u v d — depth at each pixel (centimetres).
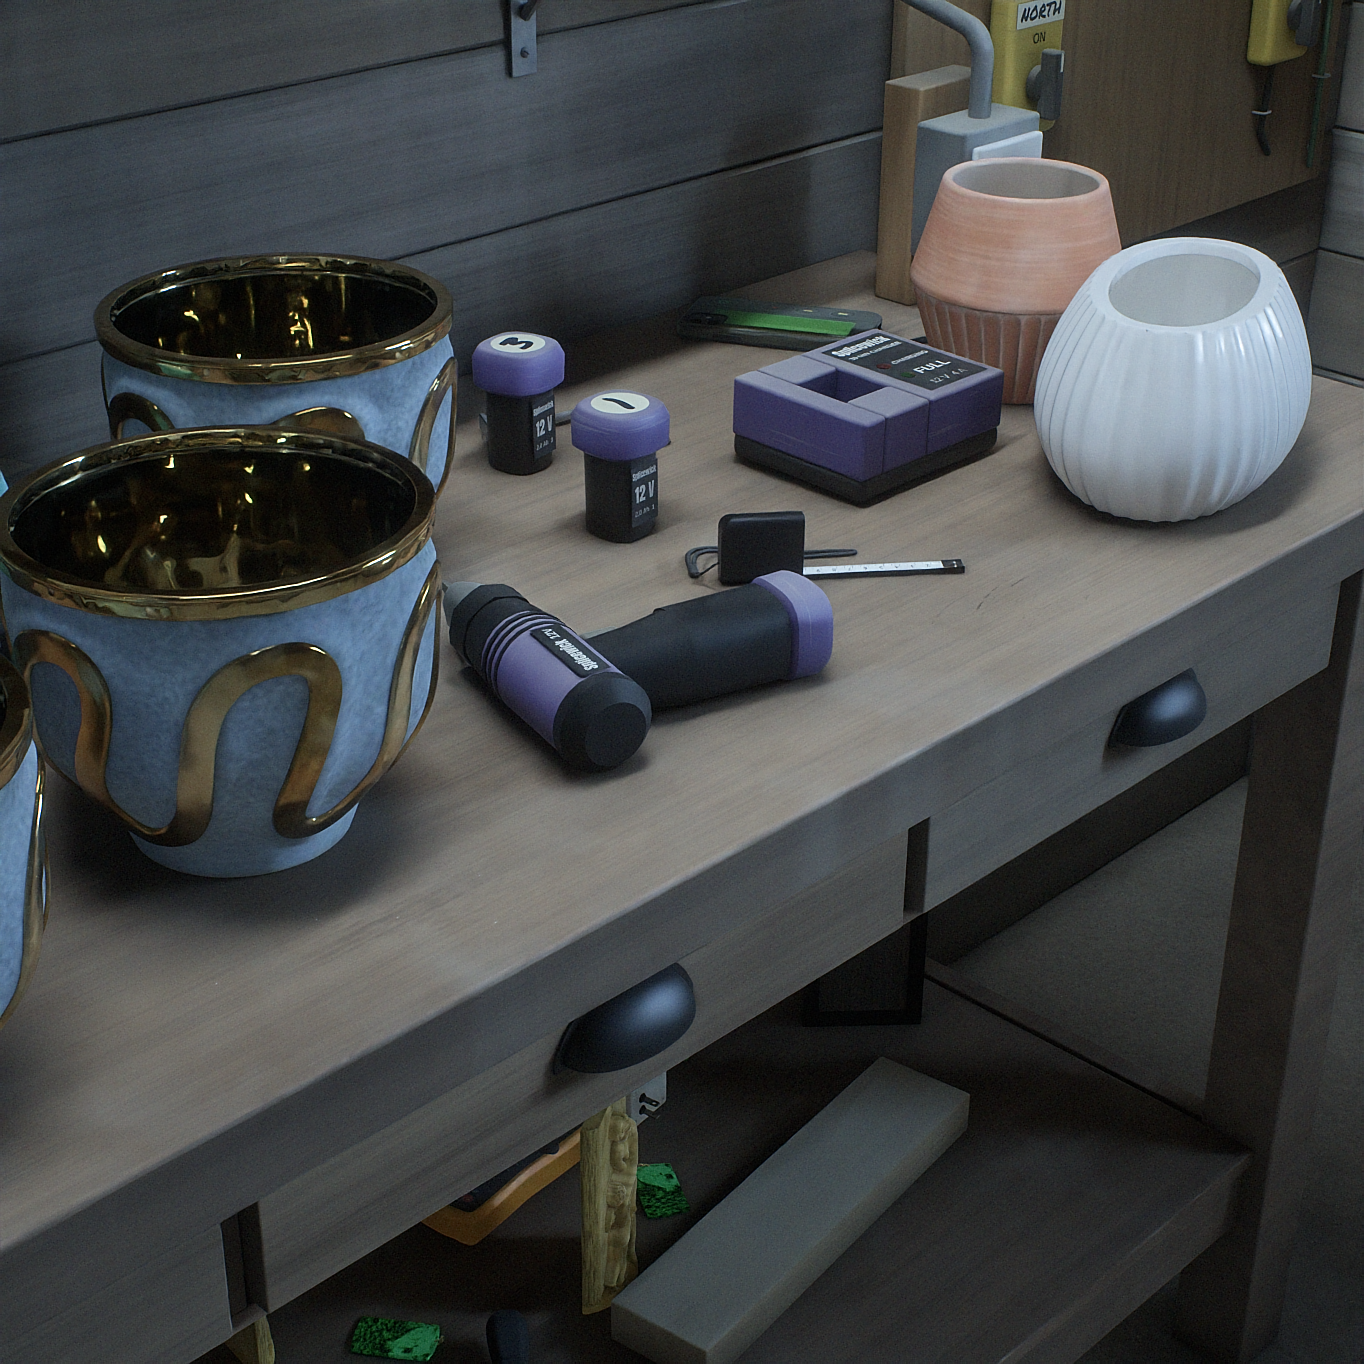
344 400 130.4
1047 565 147.4
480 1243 184.4
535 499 156.3
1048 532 152.0
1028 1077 204.0
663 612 128.9
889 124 188.0
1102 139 226.4
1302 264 267.0
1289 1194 200.3
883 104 203.8
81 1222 93.0
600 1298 177.3
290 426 119.7
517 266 178.8
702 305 189.1
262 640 103.3
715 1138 196.2
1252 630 149.9
